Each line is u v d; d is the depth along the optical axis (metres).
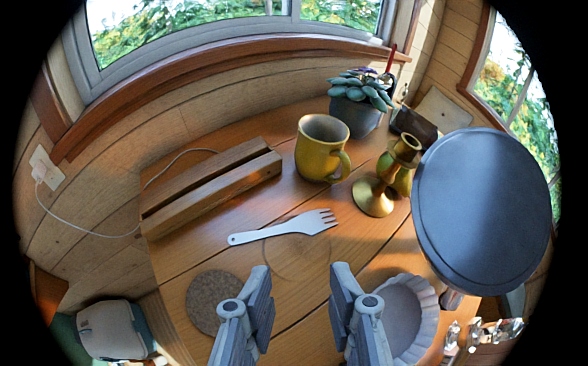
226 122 0.387
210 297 0.183
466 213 0.108
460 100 0.670
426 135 0.395
